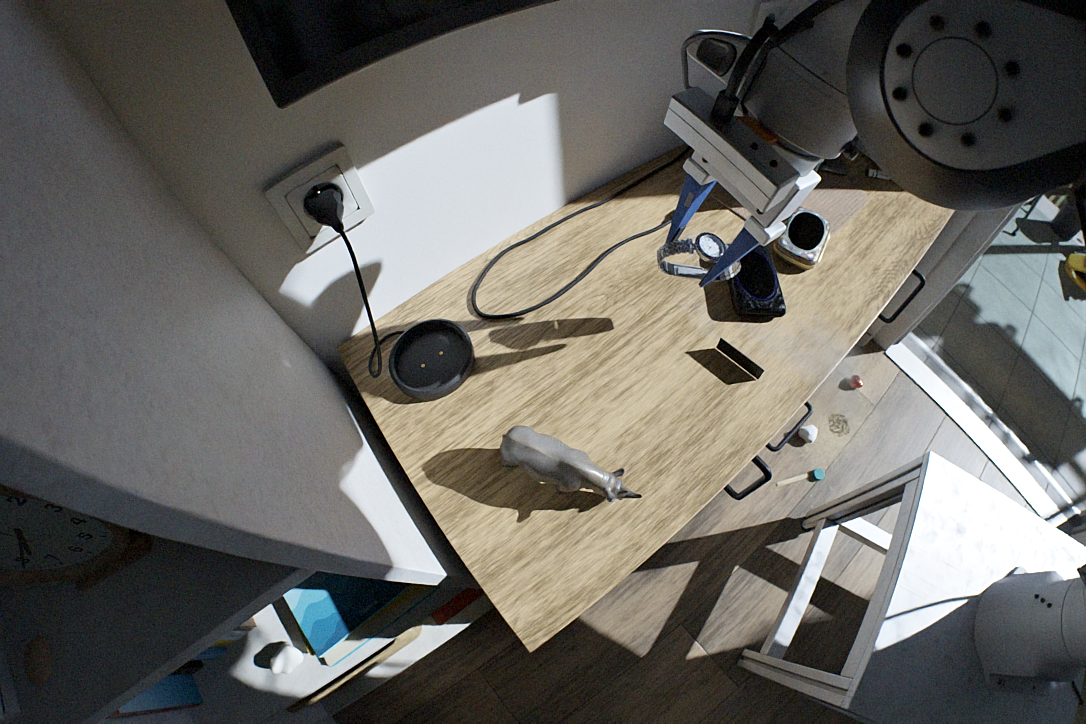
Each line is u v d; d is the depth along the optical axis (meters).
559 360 0.466
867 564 0.857
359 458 0.377
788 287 0.500
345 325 0.484
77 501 0.077
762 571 0.882
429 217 0.460
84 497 0.079
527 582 0.358
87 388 0.091
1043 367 1.059
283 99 0.192
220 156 0.268
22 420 0.061
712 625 0.834
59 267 0.096
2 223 0.071
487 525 0.385
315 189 0.346
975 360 1.096
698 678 0.780
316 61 0.188
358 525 0.262
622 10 0.402
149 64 0.185
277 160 0.305
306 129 0.304
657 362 0.458
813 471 0.981
